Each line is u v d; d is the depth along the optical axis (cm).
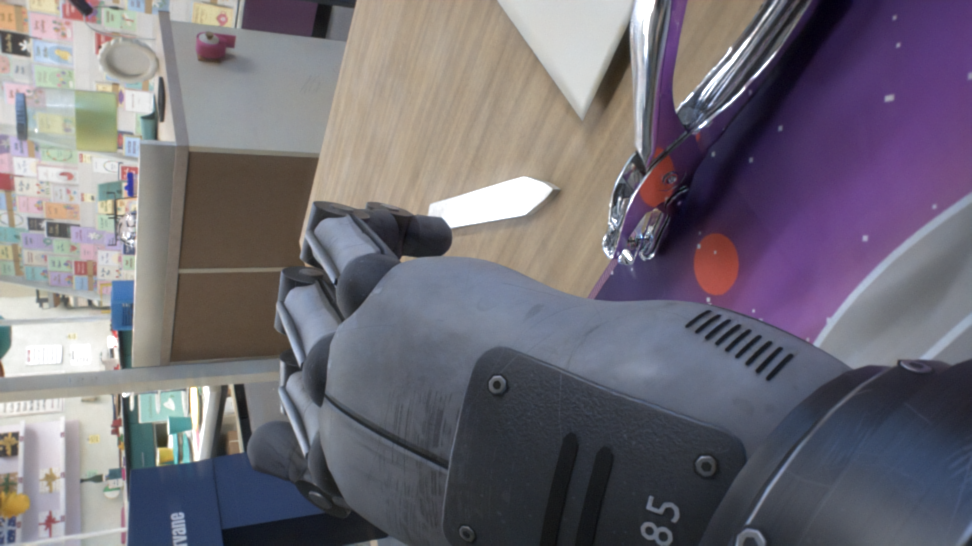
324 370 13.6
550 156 38.8
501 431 11.1
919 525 6.9
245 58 232.6
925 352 21.5
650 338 10.7
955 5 20.5
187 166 204.0
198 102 211.8
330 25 385.5
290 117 220.7
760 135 26.6
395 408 12.2
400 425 12.2
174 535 42.6
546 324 11.4
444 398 11.7
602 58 33.5
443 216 49.5
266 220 227.7
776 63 24.9
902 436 7.5
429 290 12.3
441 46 50.3
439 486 11.9
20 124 197.1
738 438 9.8
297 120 220.8
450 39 49.0
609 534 10.4
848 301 23.7
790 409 9.8
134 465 549.2
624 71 33.4
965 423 7.5
